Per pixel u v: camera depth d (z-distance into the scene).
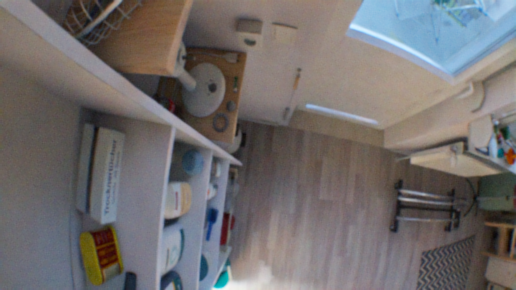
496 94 0.435
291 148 1.603
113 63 0.205
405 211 1.536
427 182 1.562
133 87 0.235
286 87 0.951
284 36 0.584
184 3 0.213
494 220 1.470
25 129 0.169
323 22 0.499
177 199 0.552
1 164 0.106
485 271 1.382
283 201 1.558
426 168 1.577
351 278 1.480
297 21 0.521
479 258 1.422
